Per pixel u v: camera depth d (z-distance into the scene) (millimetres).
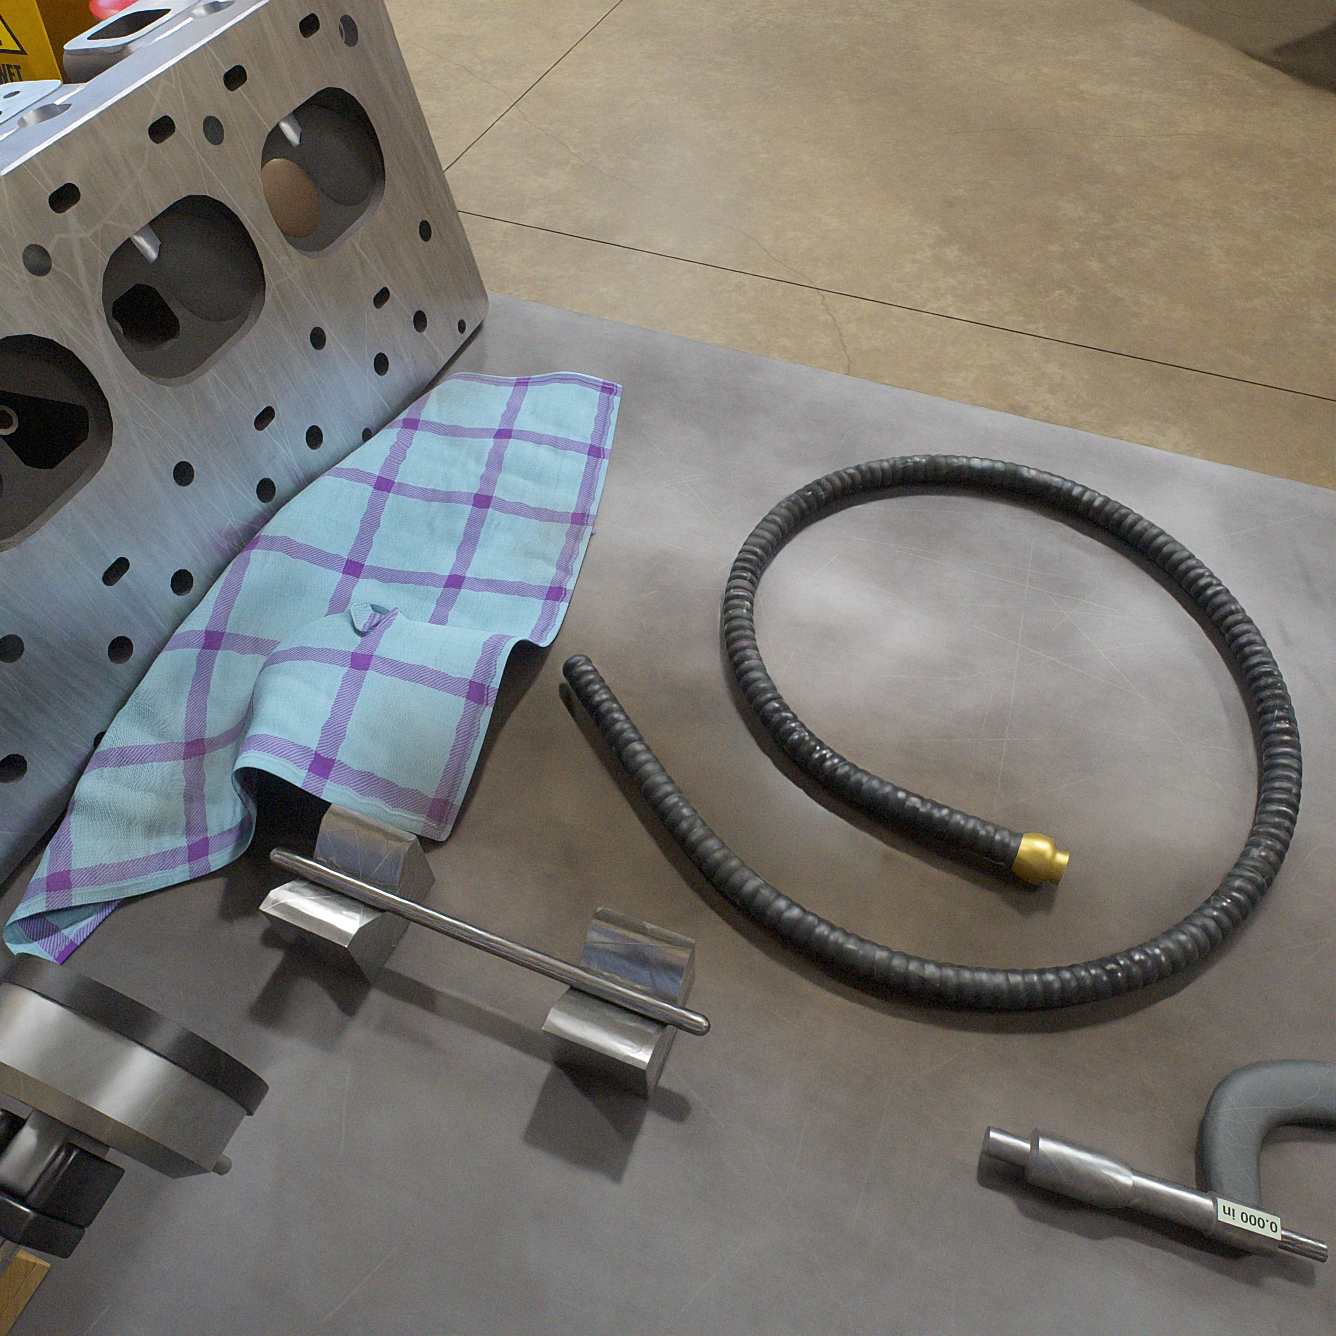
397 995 417
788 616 533
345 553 547
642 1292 354
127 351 462
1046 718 493
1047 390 2037
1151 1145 380
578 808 467
